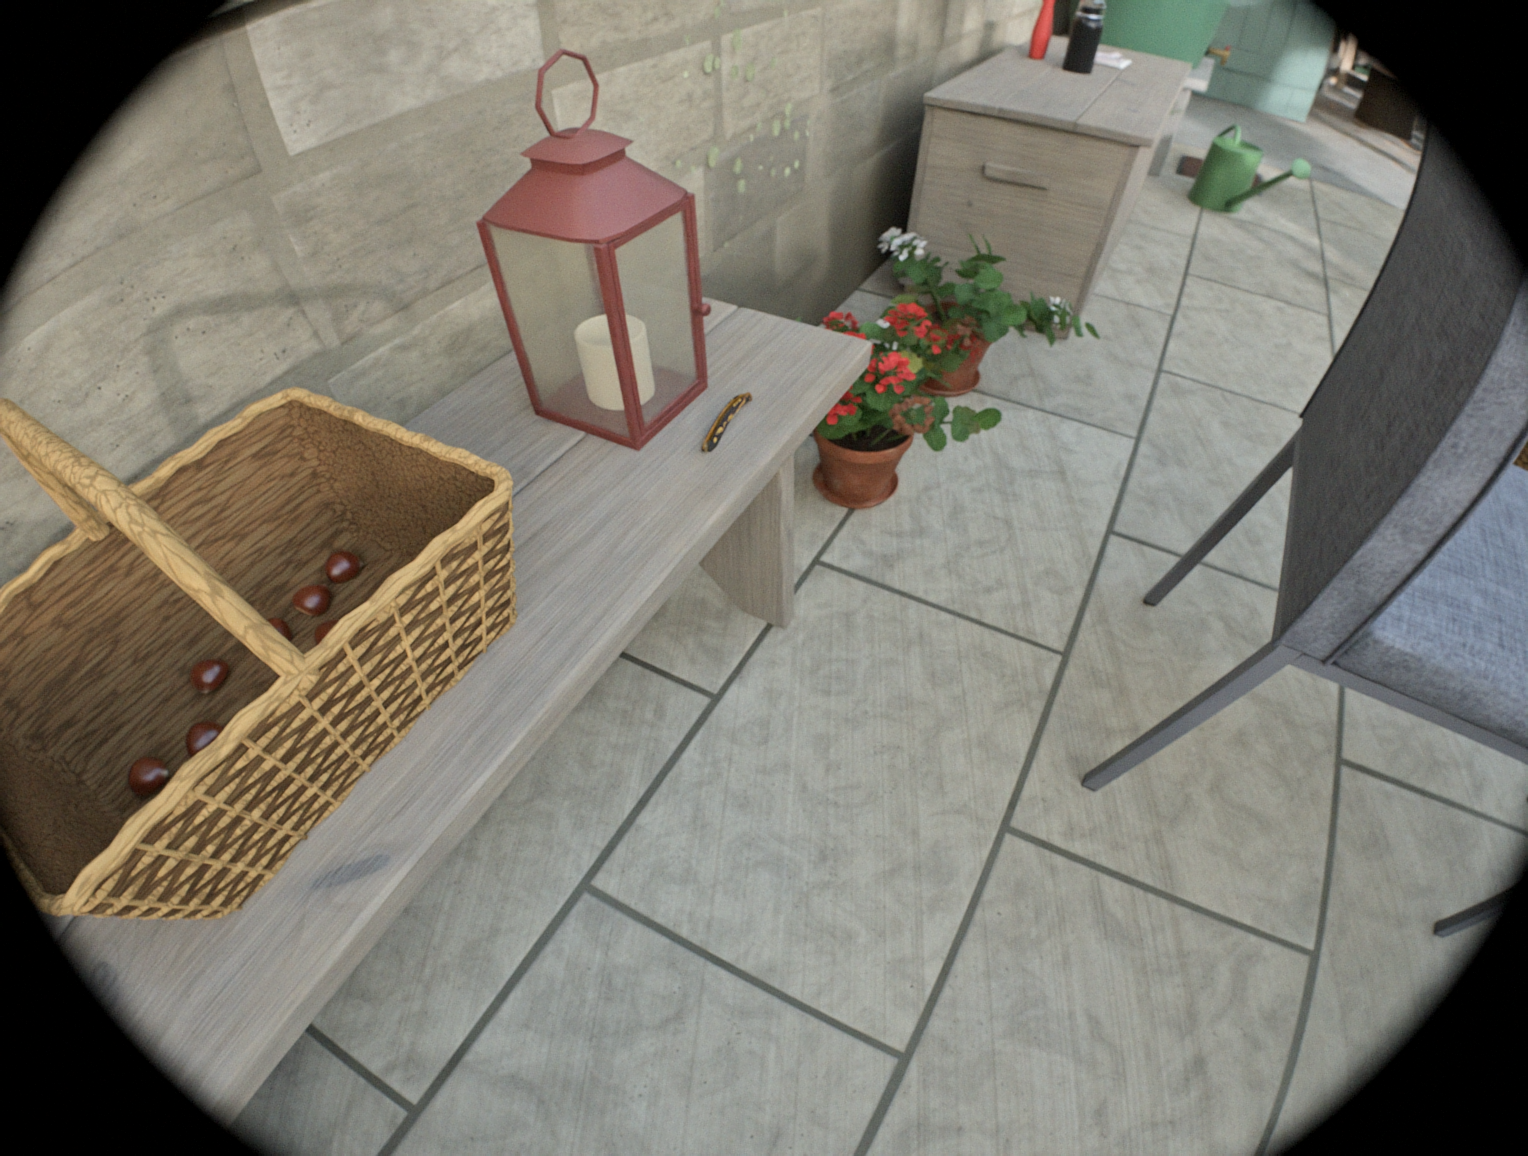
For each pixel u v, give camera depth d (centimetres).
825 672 103.2
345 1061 68.4
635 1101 67.5
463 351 77.8
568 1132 65.2
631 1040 71.6
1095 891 82.4
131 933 37.8
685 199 58.1
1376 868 82.4
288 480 53.6
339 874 41.6
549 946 78.0
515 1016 72.8
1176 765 93.3
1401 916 77.8
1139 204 227.0
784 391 75.4
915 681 102.3
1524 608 52.6
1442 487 41.6
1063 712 99.0
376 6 50.5
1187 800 89.9
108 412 47.6
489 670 51.9
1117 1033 71.5
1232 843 85.7
